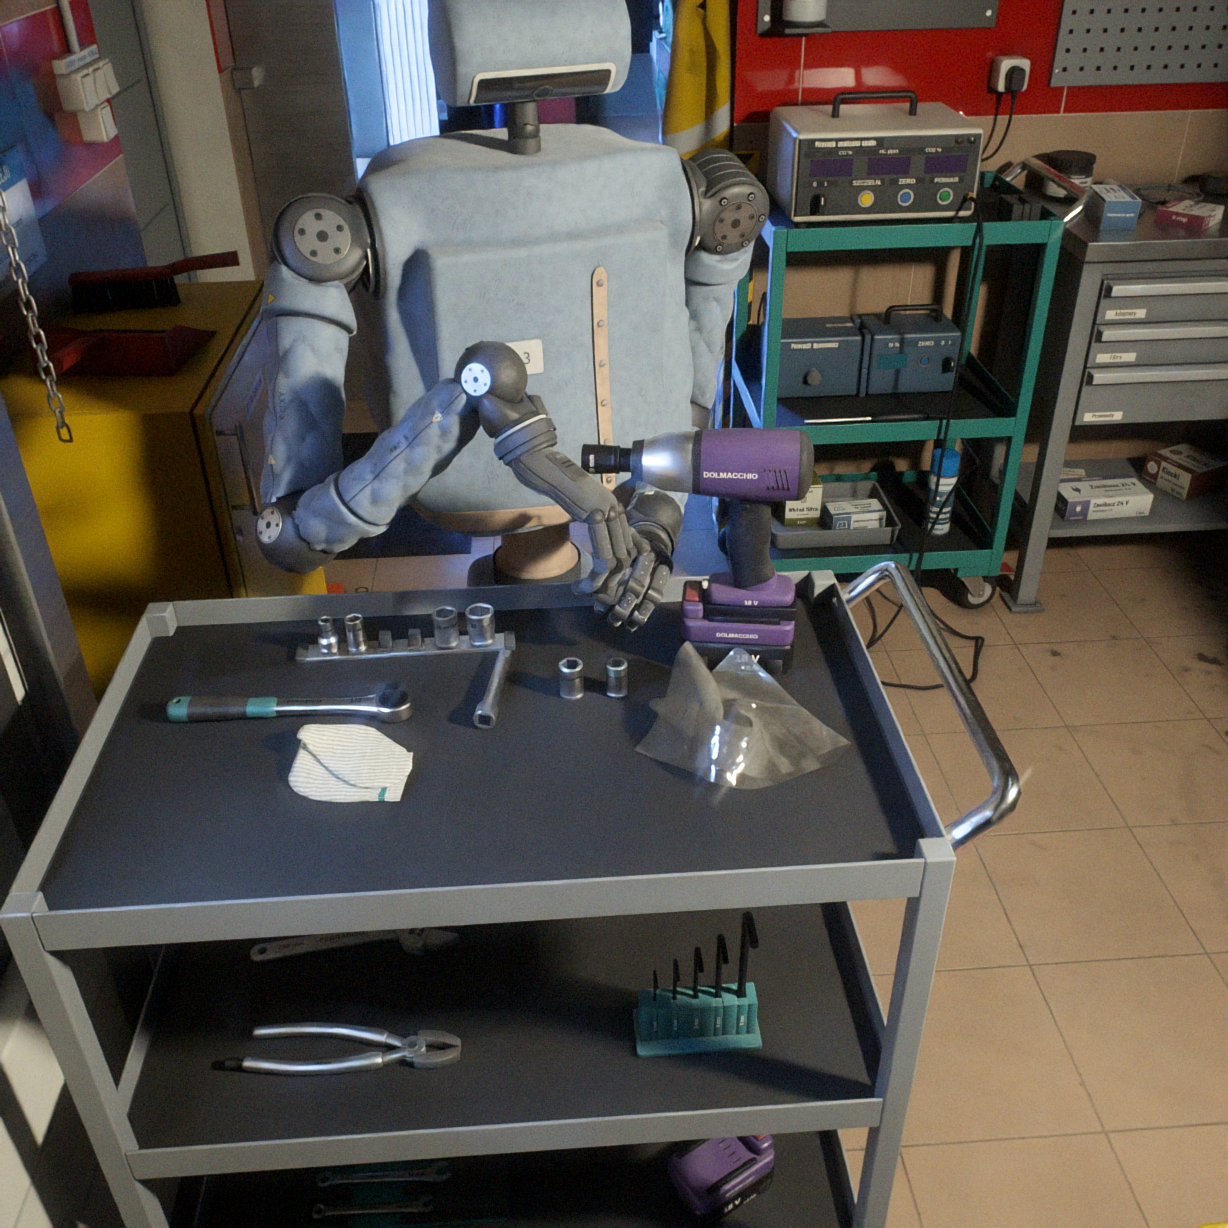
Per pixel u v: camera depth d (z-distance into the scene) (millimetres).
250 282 2259
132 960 1511
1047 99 2667
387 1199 1484
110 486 1805
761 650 1278
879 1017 1287
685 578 1411
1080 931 2050
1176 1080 1803
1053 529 2806
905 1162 1700
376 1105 1232
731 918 1436
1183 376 2558
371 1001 1342
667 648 1340
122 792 1152
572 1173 1515
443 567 3115
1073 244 2453
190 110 3380
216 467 1809
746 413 3024
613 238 1389
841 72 2609
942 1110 1768
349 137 3619
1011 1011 1914
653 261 1425
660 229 1405
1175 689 2621
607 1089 1243
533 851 1075
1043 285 2419
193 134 3414
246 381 2017
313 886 1044
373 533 1262
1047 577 3023
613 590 1267
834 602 1392
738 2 2524
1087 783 2368
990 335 2959
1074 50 2602
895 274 2860
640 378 1506
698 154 1487
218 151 3443
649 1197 1487
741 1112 1188
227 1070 1270
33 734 1365
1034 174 2754
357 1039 1292
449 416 1179
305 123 3590
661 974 1367
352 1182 1501
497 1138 1185
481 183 1338
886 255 2834
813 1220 1458
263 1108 1231
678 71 2624
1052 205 2630
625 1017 1318
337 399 1335
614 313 1444
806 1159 1525
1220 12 2579
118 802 1140
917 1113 1765
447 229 1354
